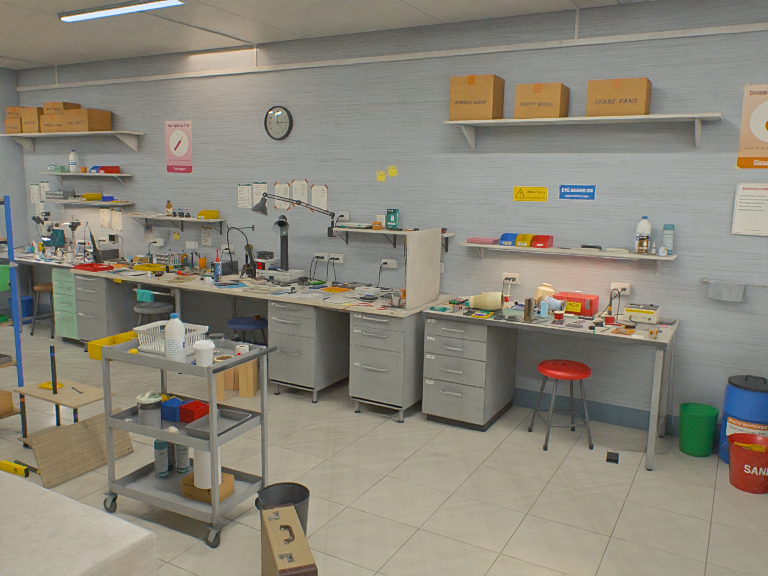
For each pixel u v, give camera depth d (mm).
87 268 5740
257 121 5596
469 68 4605
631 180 4176
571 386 4198
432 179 4861
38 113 6645
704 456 3932
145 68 6168
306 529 2781
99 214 6778
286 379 4791
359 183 5178
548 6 4147
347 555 2845
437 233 4567
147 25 4882
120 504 3249
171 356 2873
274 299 4713
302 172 5436
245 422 3082
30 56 6282
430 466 3742
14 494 207
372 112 5034
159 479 3257
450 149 4758
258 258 5797
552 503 3337
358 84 5062
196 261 6179
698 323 4095
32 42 5600
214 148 5878
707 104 3908
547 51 4325
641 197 4160
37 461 3374
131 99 6317
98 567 171
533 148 4458
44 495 207
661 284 4171
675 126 4009
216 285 5111
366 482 3531
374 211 5144
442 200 4844
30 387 3878
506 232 4633
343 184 5253
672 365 4204
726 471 3747
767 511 3296
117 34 5216
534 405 4704
